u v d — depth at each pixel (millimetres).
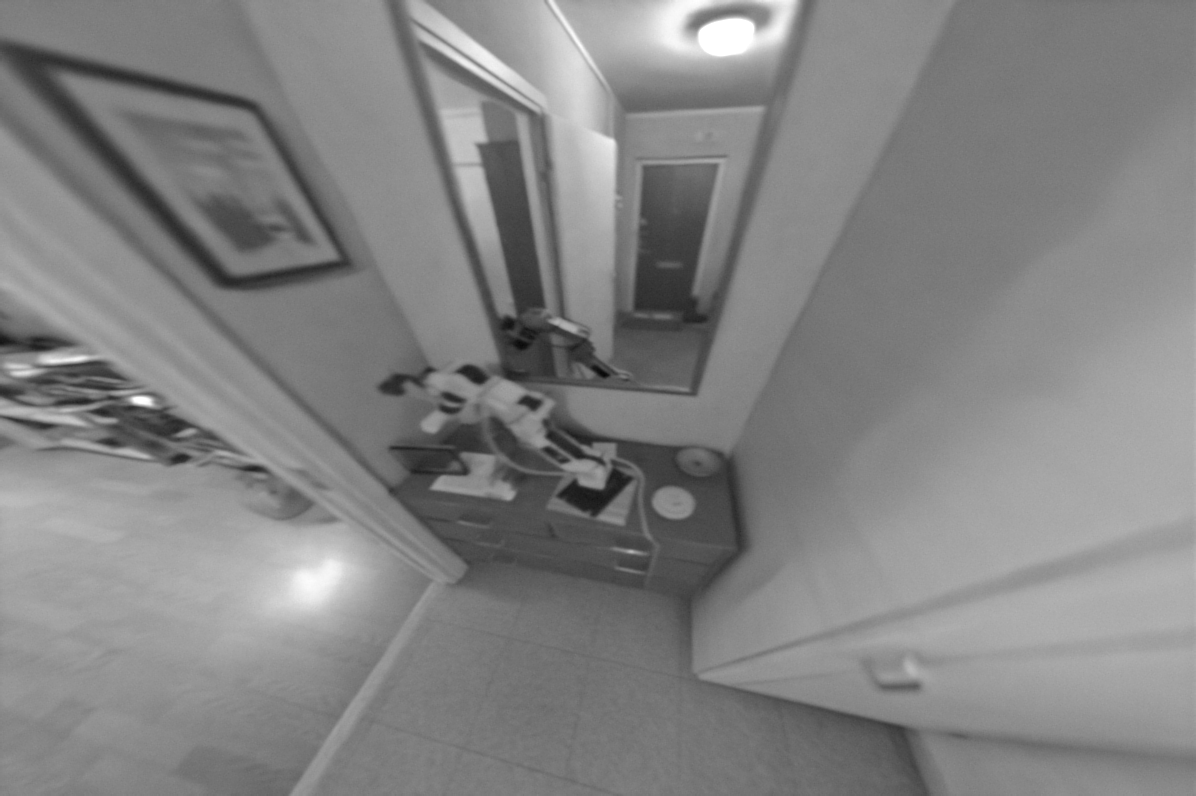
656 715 957
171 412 1421
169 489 1749
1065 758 603
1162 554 161
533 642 1120
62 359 1168
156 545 1457
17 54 309
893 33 377
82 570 1359
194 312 456
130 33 379
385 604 1232
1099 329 196
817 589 442
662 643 1114
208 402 503
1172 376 166
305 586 1293
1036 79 256
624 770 865
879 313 402
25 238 336
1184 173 172
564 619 1181
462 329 835
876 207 442
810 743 904
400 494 855
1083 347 202
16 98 321
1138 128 193
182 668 1066
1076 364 204
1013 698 409
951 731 756
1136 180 190
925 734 870
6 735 933
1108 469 183
